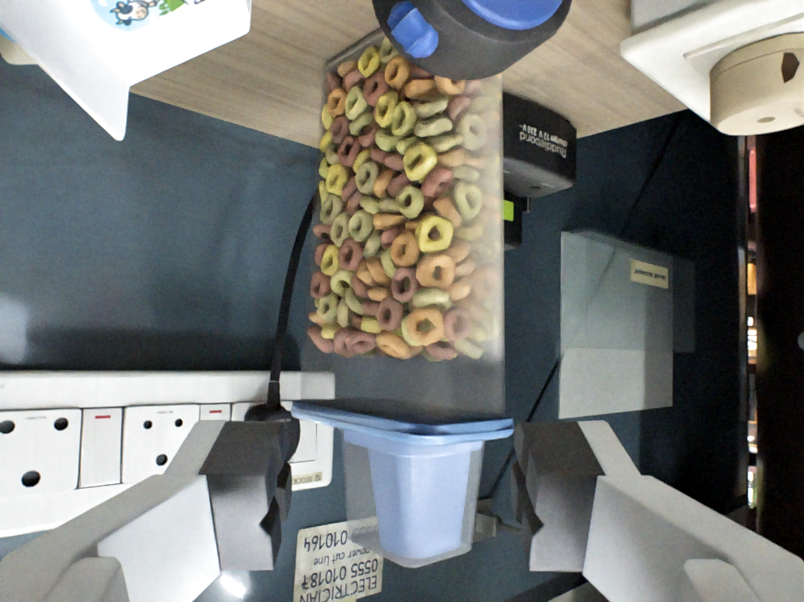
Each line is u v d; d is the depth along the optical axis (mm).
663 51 240
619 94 366
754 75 224
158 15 126
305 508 475
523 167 368
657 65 252
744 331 1211
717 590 59
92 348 370
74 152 366
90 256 371
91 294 370
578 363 757
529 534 86
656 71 257
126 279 385
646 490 76
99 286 374
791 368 837
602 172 820
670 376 950
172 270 406
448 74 206
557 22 196
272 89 376
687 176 1027
